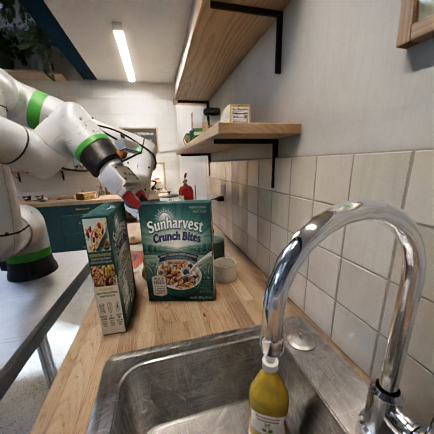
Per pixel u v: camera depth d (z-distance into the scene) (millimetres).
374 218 222
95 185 3316
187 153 1417
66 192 3239
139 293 732
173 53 2361
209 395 529
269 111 710
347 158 426
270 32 661
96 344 523
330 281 501
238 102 953
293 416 476
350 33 404
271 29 654
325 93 476
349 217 211
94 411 375
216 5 549
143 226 625
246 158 927
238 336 535
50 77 2766
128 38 2055
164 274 662
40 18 1720
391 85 344
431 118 299
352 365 451
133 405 461
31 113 691
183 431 495
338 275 478
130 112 3200
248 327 561
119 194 583
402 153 329
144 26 1886
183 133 2775
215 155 1398
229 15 601
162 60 2513
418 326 330
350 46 407
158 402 497
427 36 282
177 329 567
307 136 546
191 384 510
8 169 605
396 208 227
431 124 300
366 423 336
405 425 287
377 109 370
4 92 574
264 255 825
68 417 370
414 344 338
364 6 373
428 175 300
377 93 367
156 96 3235
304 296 604
